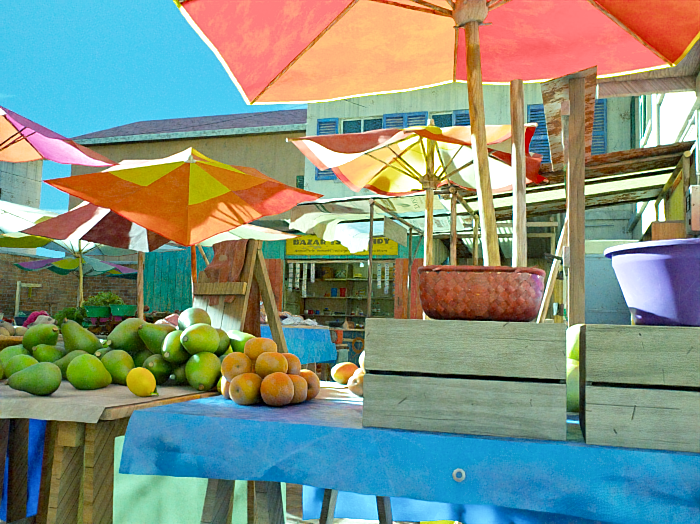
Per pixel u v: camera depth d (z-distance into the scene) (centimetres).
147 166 670.2
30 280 1528.4
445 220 742.5
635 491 106.4
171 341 191.5
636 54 316.8
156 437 133.6
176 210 611.3
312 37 302.9
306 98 339.7
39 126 526.2
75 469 150.9
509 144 356.7
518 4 285.7
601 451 109.7
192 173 658.8
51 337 205.3
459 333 122.5
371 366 126.5
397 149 421.6
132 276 1141.8
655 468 106.0
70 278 1649.1
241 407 148.5
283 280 1124.6
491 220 222.2
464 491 112.9
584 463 109.1
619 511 105.4
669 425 110.2
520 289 124.5
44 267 1387.3
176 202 621.5
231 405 151.5
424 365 123.8
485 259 221.8
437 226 761.1
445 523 301.9
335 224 755.5
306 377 164.7
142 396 161.9
